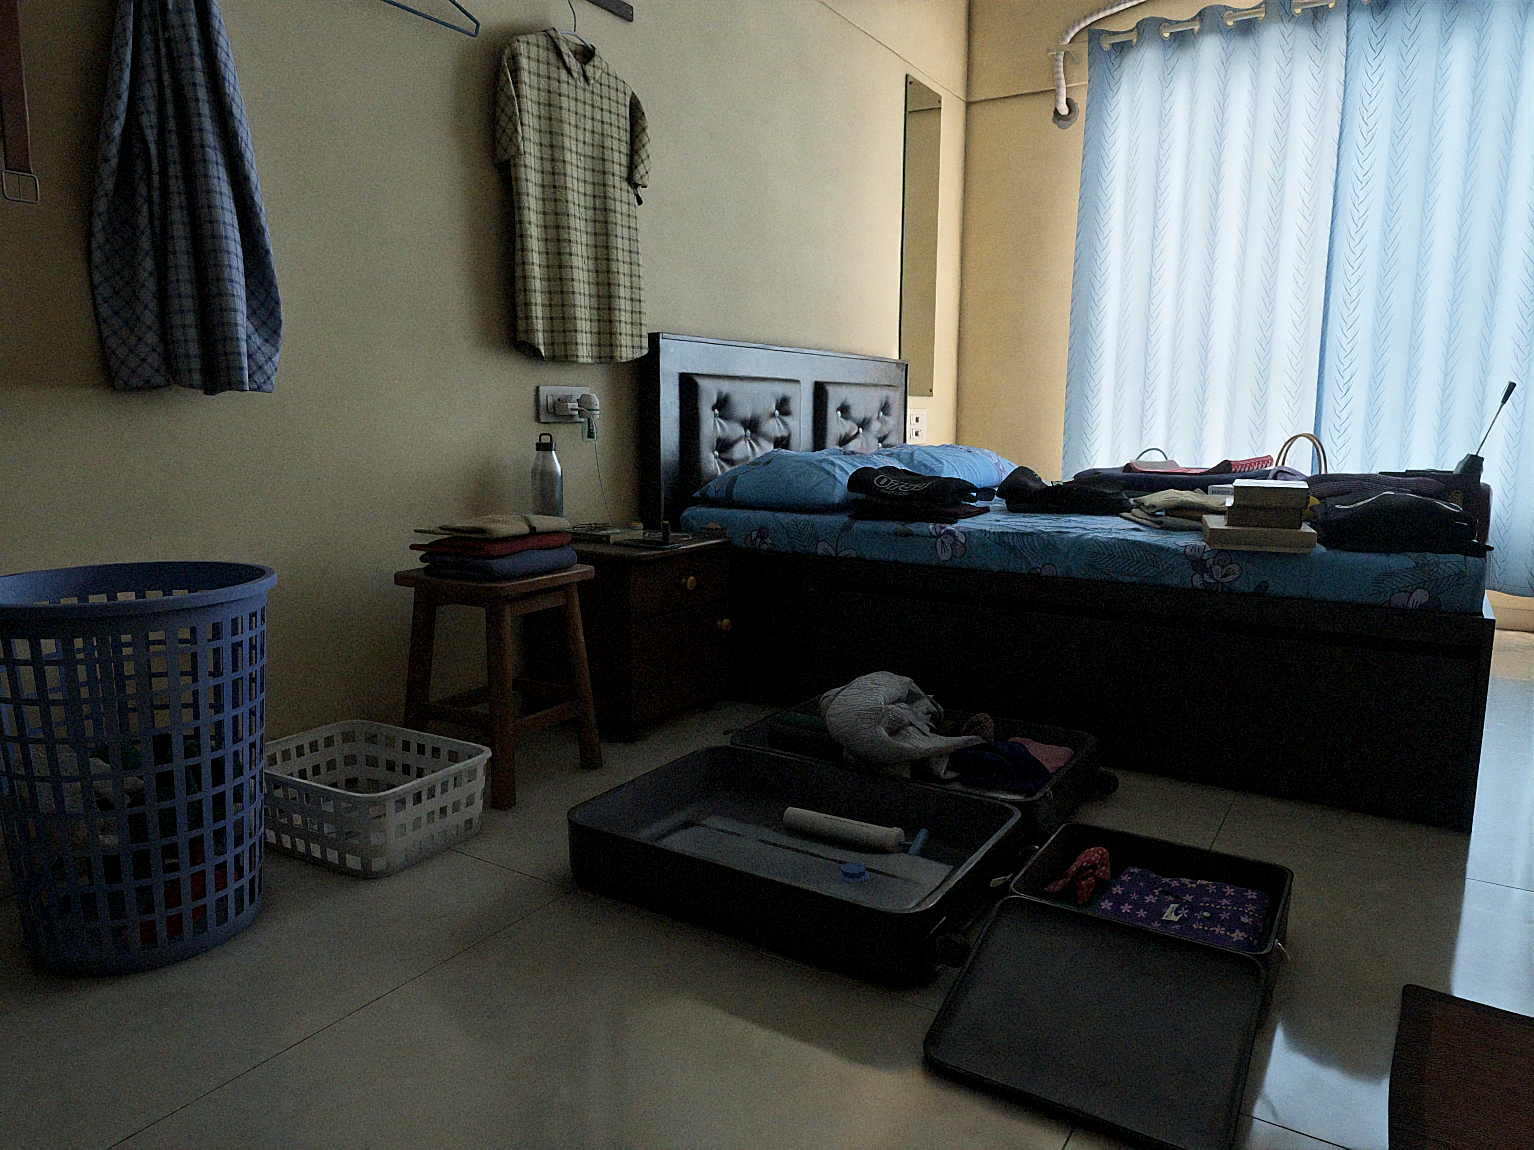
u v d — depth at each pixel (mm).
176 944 1420
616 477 2766
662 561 2388
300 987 1366
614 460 2753
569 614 2142
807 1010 1321
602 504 2727
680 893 1533
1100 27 4195
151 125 1624
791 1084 1175
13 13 1479
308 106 1931
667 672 2440
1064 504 2722
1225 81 3895
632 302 2658
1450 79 3568
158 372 1663
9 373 1560
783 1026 1286
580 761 2257
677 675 2475
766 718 2196
